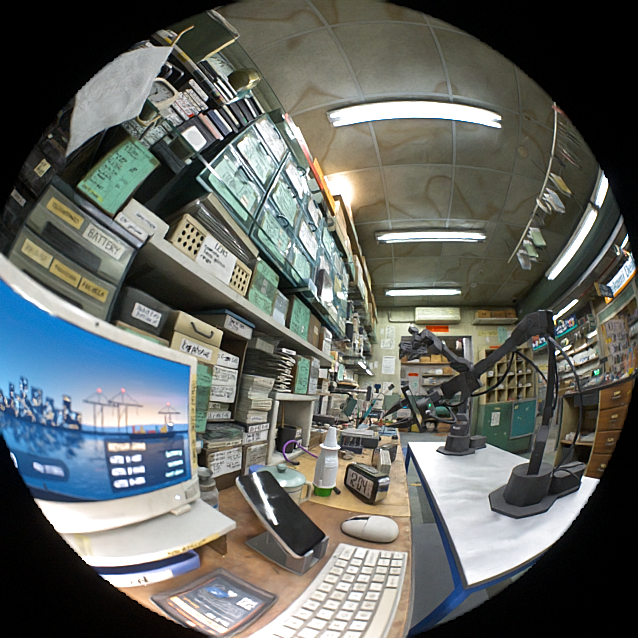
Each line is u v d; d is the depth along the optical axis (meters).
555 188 0.482
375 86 0.573
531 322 0.265
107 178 0.122
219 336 0.363
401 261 2.256
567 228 0.681
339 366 1.121
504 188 0.888
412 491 1.398
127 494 0.081
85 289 0.140
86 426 0.073
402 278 2.591
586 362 1.860
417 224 1.657
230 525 0.144
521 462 0.313
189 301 0.430
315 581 0.096
